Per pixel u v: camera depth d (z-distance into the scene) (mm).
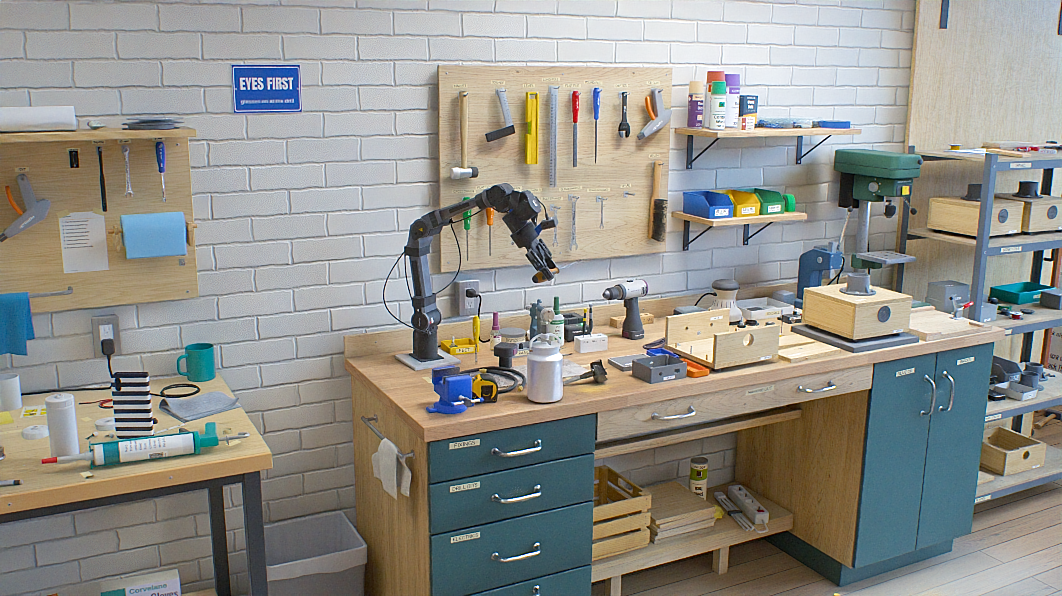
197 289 2825
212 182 2802
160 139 2695
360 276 3067
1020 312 3900
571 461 2725
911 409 3341
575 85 3239
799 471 3583
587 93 3266
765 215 3484
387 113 3000
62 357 2710
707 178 3607
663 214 3436
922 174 4022
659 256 3578
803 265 3714
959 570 3578
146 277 2753
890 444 3327
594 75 3264
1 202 2544
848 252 4013
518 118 3169
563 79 3214
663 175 3473
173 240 2649
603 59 3306
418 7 2976
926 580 3507
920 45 3871
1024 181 3993
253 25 2766
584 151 3306
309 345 3036
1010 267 4407
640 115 3379
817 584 3482
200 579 3025
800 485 3585
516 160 3196
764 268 3822
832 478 3432
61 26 2542
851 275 3279
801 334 3353
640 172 3426
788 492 3648
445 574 2610
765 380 2969
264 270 2923
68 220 2629
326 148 2935
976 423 3523
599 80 3277
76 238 2647
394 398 2683
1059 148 4007
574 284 3435
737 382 2918
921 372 3326
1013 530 3892
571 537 2779
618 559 3289
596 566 3251
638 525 3327
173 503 2938
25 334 2564
